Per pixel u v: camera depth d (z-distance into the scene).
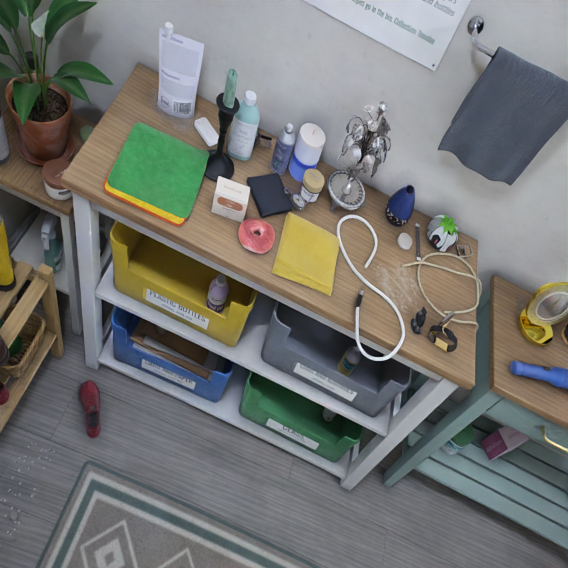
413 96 1.292
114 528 1.641
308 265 1.277
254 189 1.341
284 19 1.258
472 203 1.449
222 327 1.495
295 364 1.519
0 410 1.572
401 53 1.228
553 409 1.383
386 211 1.434
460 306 1.378
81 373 1.838
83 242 1.368
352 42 1.247
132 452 1.763
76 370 1.838
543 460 2.003
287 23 1.262
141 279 1.454
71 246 1.545
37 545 1.574
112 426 1.784
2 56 1.504
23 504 1.611
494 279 1.555
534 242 1.479
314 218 1.375
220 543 1.706
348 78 1.308
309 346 1.639
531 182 1.360
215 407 1.844
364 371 1.656
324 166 1.483
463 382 1.272
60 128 1.402
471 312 1.379
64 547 1.584
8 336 1.414
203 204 1.286
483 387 1.444
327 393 1.576
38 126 1.354
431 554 1.906
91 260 1.413
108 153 1.273
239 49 1.343
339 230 1.381
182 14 1.328
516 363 1.383
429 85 1.264
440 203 1.478
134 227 1.276
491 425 2.007
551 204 1.387
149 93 1.411
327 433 1.916
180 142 1.355
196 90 1.363
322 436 1.904
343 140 1.430
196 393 1.832
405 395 2.041
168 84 1.333
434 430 1.659
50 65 1.560
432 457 1.867
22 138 1.430
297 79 1.350
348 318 1.251
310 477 1.901
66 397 1.787
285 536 1.780
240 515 1.768
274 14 1.258
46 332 1.717
